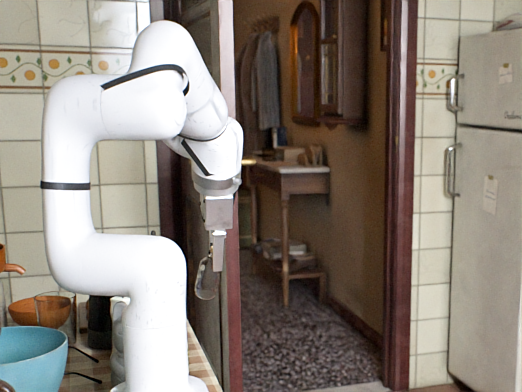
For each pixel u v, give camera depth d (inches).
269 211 224.79
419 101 116.77
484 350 115.10
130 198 103.56
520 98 101.22
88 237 37.95
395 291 122.22
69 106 36.39
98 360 51.99
